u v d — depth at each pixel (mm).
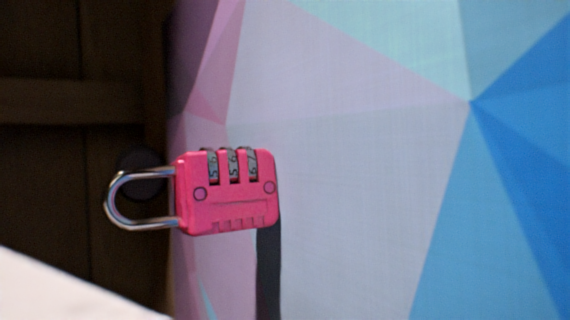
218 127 213
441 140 82
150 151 330
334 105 116
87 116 441
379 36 98
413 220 90
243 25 175
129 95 462
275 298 157
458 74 78
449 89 80
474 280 77
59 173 470
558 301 64
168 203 357
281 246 151
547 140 64
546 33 63
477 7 74
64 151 473
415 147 89
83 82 440
